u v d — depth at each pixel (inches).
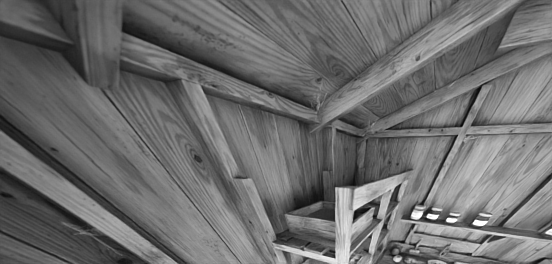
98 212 10.99
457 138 34.17
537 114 29.23
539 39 14.64
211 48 12.20
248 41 12.48
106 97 10.71
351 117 31.47
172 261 15.83
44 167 8.88
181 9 9.64
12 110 8.63
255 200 19.37
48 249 11.13
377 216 33.24
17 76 8.42
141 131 12.46
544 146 31.59
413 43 16.70
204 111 13.47
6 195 9.33
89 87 10.11
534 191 36.48
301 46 14.14
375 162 45.79
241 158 19.50
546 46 23.53
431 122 35.41
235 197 19.71
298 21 12.13
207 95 14.79
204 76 12.67
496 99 29.82
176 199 15.87
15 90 8.50
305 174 30.41
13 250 10.13
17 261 10.37
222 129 16.76
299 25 12.42
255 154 20.86
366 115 32.62
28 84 8.70
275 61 14.83
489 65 26.48
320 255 21.88
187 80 12.02
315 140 29.05
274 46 13.45
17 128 8.90
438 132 34.66
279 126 22.04
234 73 14.81
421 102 32.50
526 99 28.55
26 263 10.66
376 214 36.47
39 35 7.70
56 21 7.76
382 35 15.44
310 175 31.77
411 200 49.56
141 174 13.33
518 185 37.26
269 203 25.88
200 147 15.84
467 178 40.09
